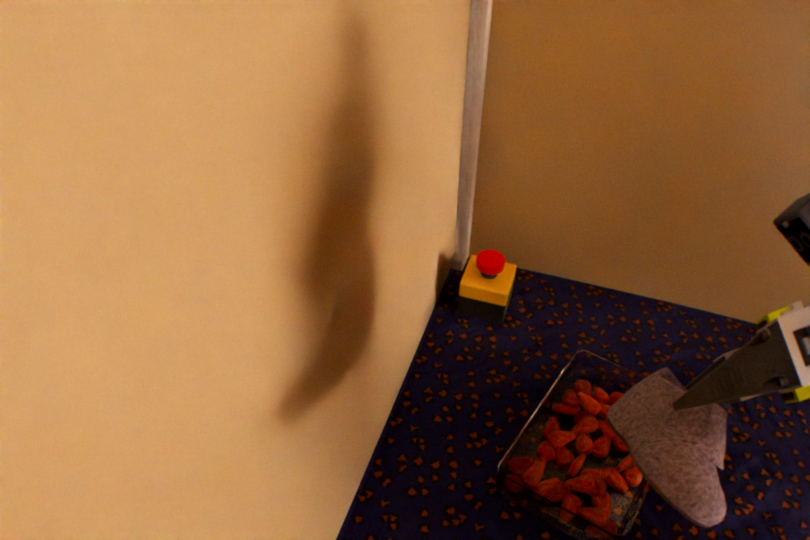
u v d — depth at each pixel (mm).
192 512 275
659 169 650
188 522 274
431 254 663
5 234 146
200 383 255
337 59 297
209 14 199
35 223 152
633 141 630
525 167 692
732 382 297
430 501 590
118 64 169
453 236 771
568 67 579
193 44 194
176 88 189
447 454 626
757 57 535
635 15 528
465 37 549
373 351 521
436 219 643
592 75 580
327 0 273
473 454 629
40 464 171
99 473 200
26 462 166
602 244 758
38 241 153
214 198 226
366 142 374
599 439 640
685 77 559
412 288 612
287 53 248
